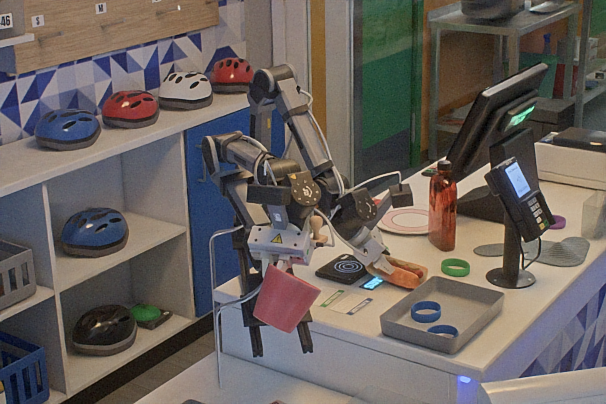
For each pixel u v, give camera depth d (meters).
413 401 1.951
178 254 3.672
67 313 3.613
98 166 3.607
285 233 1.814
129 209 3.752
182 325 3.698
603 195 2.695
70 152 3.149
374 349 1.970
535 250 2.330
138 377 3.576
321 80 4.765
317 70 4.720
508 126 2.442
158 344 3.644
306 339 1.920
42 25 3.266
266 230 1.827
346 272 2.223
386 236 2.448
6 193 2.864
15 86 3.244
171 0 3.758
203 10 3.922
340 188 2.135
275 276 1.739
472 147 2.449
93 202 3.619
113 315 3.550
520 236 2.157
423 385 1.924
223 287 2.188
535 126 3.038
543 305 2.078
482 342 1.932
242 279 2.178
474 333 1.948
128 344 3.534
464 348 1.911
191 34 3.917
